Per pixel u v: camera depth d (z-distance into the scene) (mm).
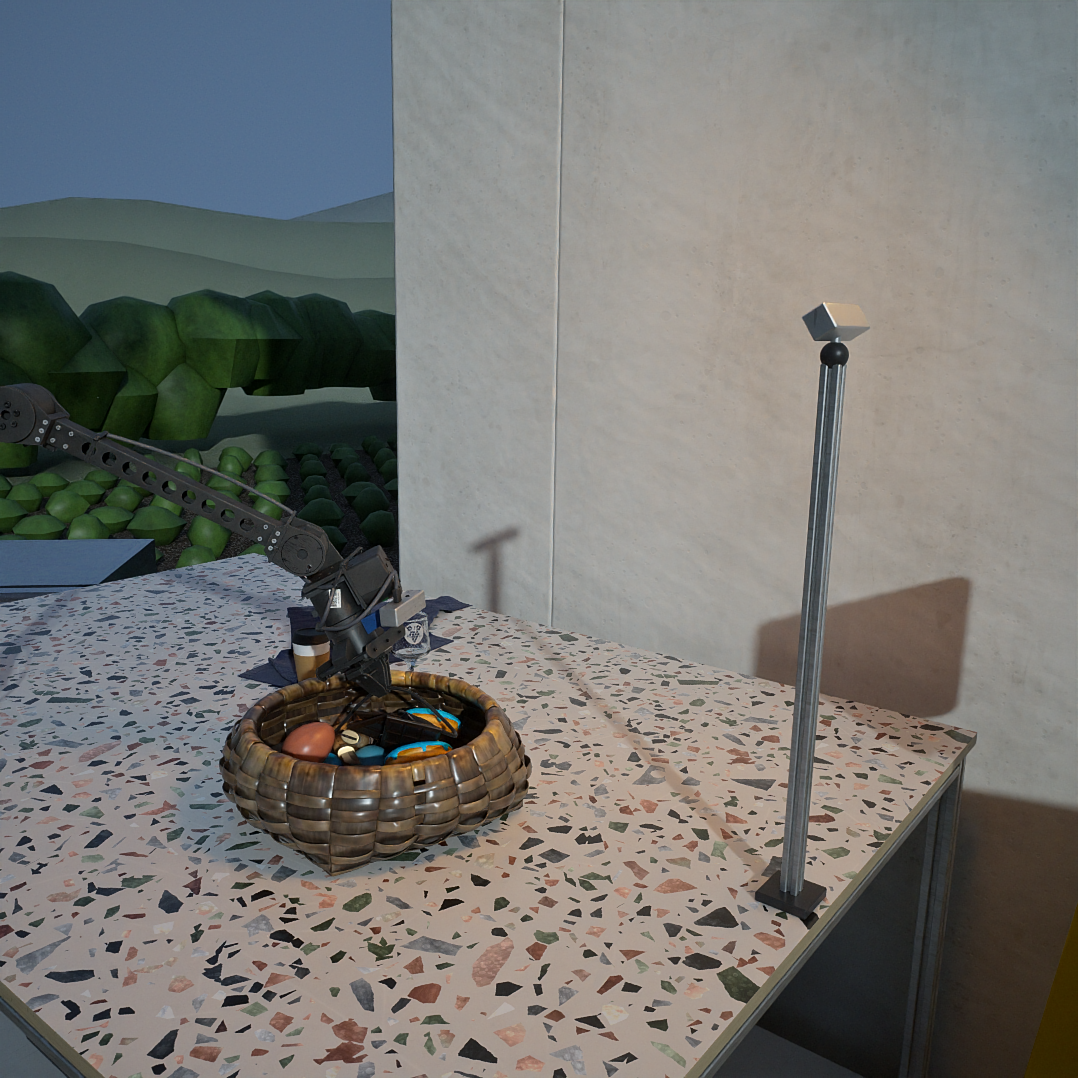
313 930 1019
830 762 1436
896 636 1732
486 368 2195
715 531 1915
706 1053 857
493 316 2159
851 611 1774
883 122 1605
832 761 1440
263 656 1859
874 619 1751
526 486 2181
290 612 2139
